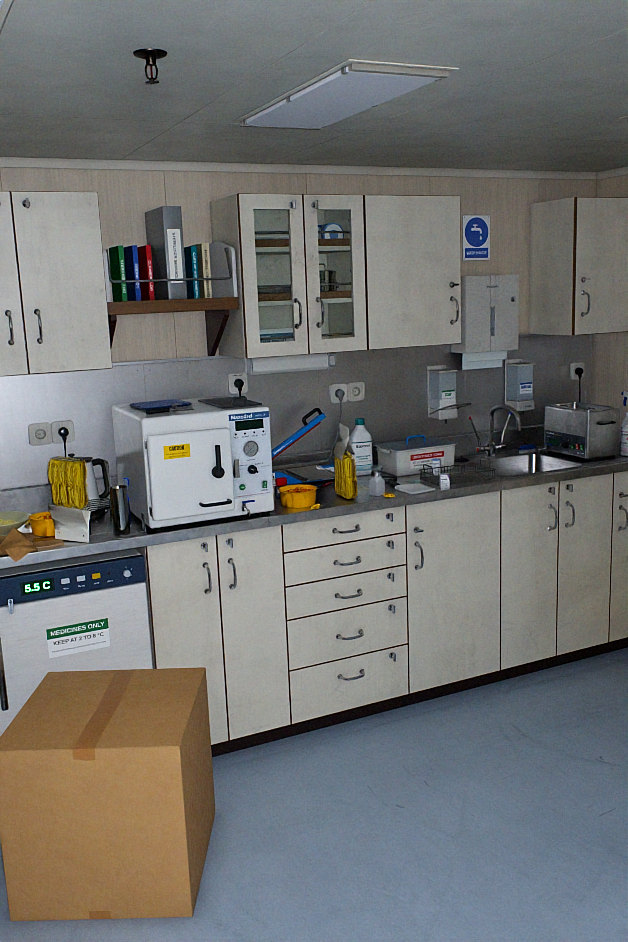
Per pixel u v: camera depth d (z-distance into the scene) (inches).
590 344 175.05
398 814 114.83
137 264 125.77
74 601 114.72
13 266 115.66
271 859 106.72
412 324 142.66
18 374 118.14
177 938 94.21
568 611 153.02
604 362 173.20
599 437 155.78
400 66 81.37
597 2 65.31
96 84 84.41
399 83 85.94
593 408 161.78
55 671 115.18
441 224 141.90
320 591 131.21
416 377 159.20
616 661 158.17
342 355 152.15
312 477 138.30
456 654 144.08
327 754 130.33
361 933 93.90
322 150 129.70
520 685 150.21
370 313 139.10
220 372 143.28
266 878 103.30
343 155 135.34
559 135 124.48
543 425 172.36
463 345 157.55
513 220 162.67
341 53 76.70
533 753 128.40
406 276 140.75
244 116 101.67
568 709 141.16
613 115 110.81
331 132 115.11
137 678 110.12
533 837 109.00
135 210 133.45
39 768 93.95
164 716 99.92
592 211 154.32
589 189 168.87
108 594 116.51
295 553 128.37
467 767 125.36
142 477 119.07
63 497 115.00
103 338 122.12
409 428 160.34
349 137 119.45
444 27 70.14
